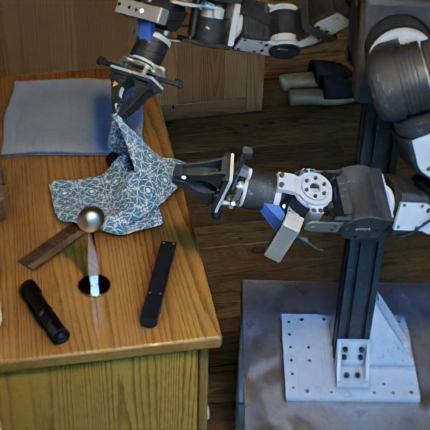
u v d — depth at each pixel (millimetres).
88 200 1776
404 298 2121
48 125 1964
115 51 3298
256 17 1781
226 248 2982
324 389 1903
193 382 1595
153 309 1545
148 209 1728
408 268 2931
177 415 1633
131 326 1543
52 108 2011
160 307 1556
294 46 1800
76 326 1540
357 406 1885
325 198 1451
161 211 1767
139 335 1528
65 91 2064
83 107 2018
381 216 1473
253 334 2028
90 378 1548
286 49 1811
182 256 1674
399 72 1392
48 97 2044
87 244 1692
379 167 1678
